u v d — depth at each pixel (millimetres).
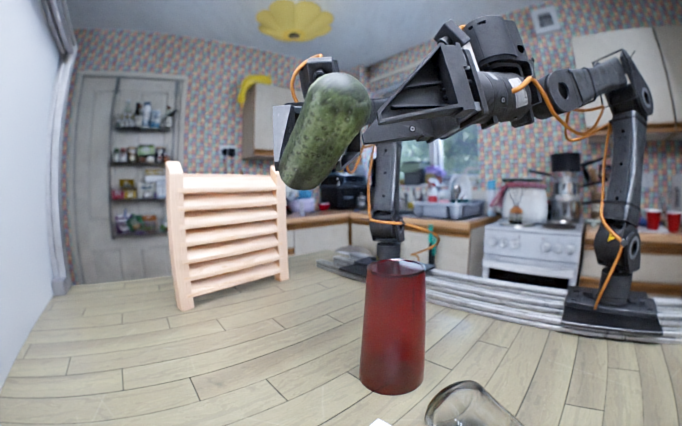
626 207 282
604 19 1012
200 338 380
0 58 157
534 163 1575
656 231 658
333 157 248
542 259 1039
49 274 398
